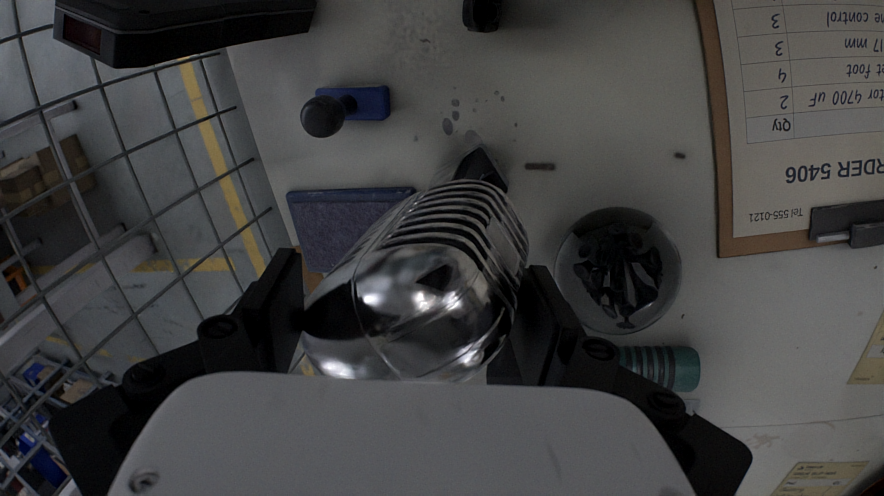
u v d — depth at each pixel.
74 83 1.506
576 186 0.277
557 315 0.119
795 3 0.173
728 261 0.269
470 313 0.125
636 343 0.326
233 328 0.106
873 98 0.179
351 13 0.256
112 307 2.343
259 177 0.386
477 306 0.127
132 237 1.900
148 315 2.224
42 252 2.366
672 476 0.065
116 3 0.138
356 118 0.278
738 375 0.313
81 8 0.132
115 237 1.823
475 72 0.257
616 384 0.107
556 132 0.262
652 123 0.241
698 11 0.198
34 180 1.500
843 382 0.283
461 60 0.255
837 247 0.236
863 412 0.290
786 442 0.333
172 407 0.069
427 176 0.304
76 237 2.095
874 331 0.252
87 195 1.860
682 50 0.214
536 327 0.131
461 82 0.263
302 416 0.070
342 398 0.077
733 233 0.255
